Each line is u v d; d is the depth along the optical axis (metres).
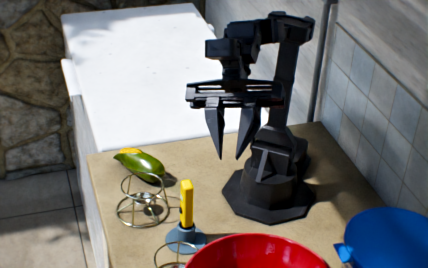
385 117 1.527
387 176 1.555
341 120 1.742
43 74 2.771
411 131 1.432
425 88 1.375
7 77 2.732
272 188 1.502
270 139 1.494
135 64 2.197
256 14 2.261
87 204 2.549
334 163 1.708
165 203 1.553
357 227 1.261
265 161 1.501
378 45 1.530
